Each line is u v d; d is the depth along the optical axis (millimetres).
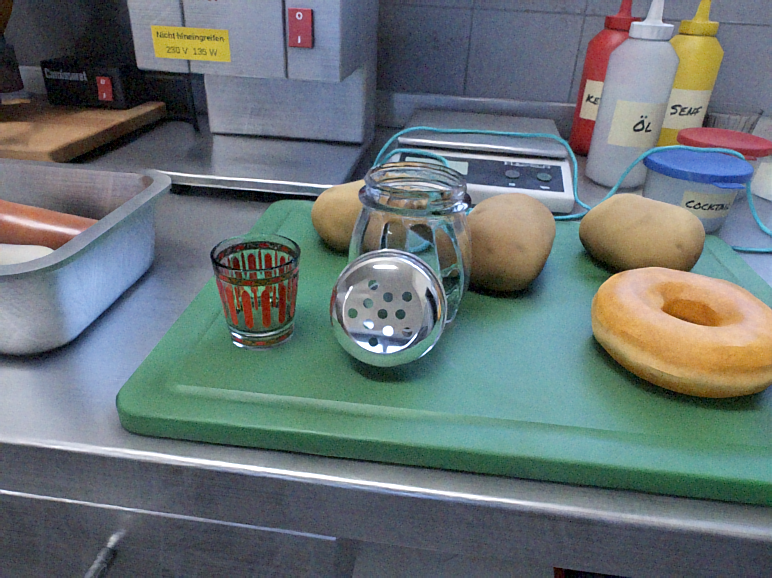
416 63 834
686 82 677
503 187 564
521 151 608
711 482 250
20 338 314
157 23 495
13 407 290
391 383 296
